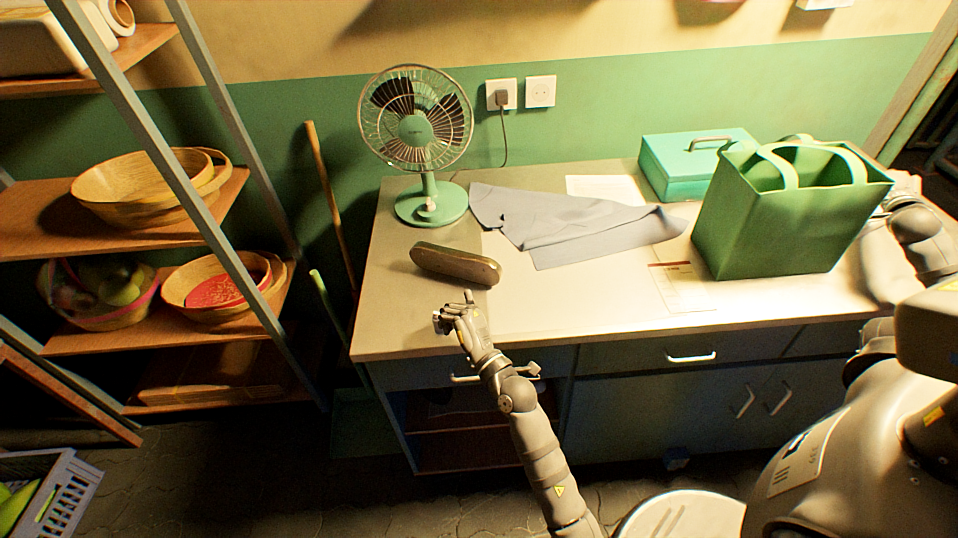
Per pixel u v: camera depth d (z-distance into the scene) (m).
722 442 1.354
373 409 1.653
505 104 1.199
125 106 0.802
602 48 1.151
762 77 1.236
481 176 1.319
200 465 1.535
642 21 1.111
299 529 1.376
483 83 1.192
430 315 0.942
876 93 1.295
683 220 1.125
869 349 0.607
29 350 1.275
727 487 1.405
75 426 1.664
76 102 1.152
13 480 1.505
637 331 0.890
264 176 1.291
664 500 1.149
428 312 0.948
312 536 1.360
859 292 0.932
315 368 1.659
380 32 1.086
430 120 1.013
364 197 1.428
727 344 0.974
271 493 1.457
